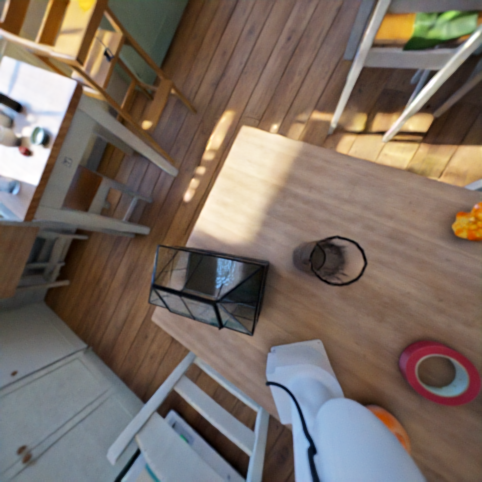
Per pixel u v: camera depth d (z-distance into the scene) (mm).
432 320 329
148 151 1093
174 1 1344
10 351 1308
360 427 140
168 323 502
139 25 1238
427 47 598
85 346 1597
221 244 464
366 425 143
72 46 674
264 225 432
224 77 1324
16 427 976
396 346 343
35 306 1731
